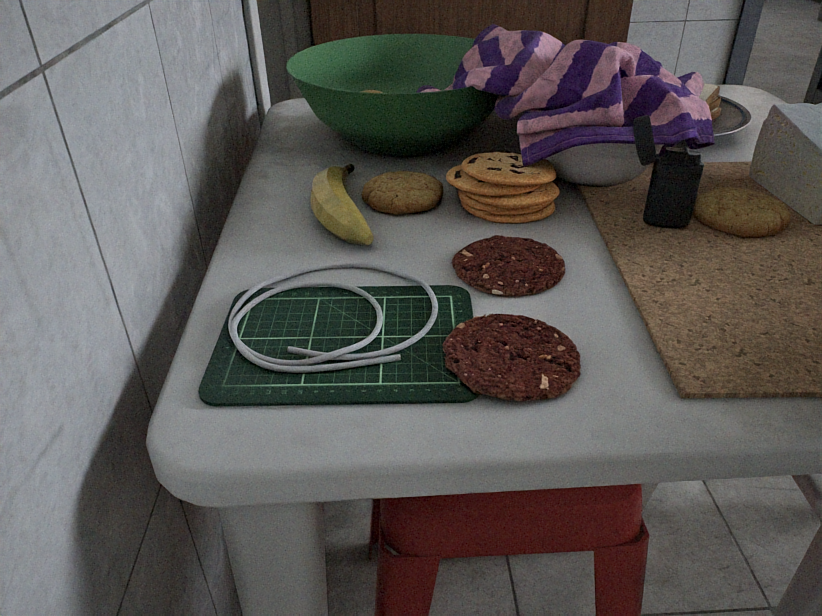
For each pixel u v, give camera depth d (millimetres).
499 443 381
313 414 403
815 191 582
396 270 533
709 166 700
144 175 493
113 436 420
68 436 363
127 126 464
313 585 477
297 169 720
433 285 516
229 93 777
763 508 1207
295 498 375
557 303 498
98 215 411
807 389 409
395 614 725
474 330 455
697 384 414
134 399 457
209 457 375
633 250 555
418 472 370
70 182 376
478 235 589
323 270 543
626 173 636
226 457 375
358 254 564
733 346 445
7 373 308
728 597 1064
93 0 416
